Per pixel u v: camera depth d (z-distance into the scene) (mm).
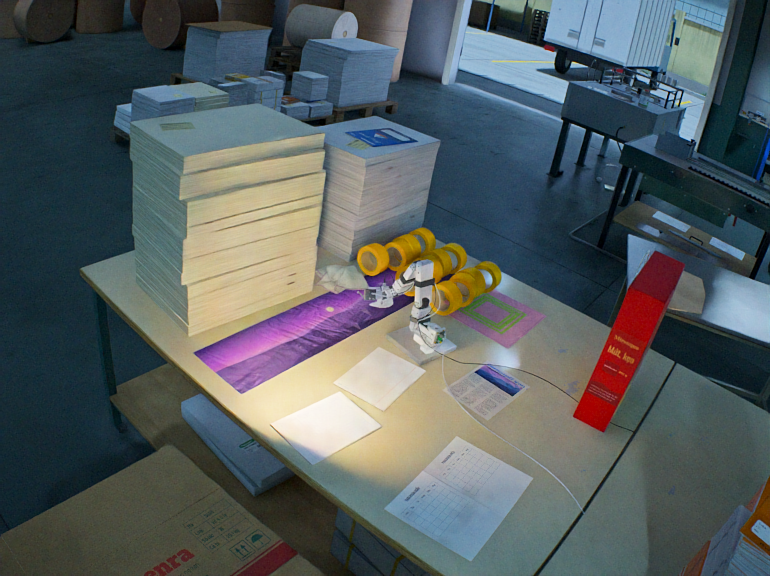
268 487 2001
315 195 1915
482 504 1390
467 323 2092
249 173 1686
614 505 1431
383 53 6800
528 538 1310
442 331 1870
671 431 1727
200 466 2035
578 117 5855
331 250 2363
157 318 1806
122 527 1097
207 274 1723
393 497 1373
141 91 4734
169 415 2221
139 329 1748
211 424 2106
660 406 1835
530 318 2191
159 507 1170
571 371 1940
